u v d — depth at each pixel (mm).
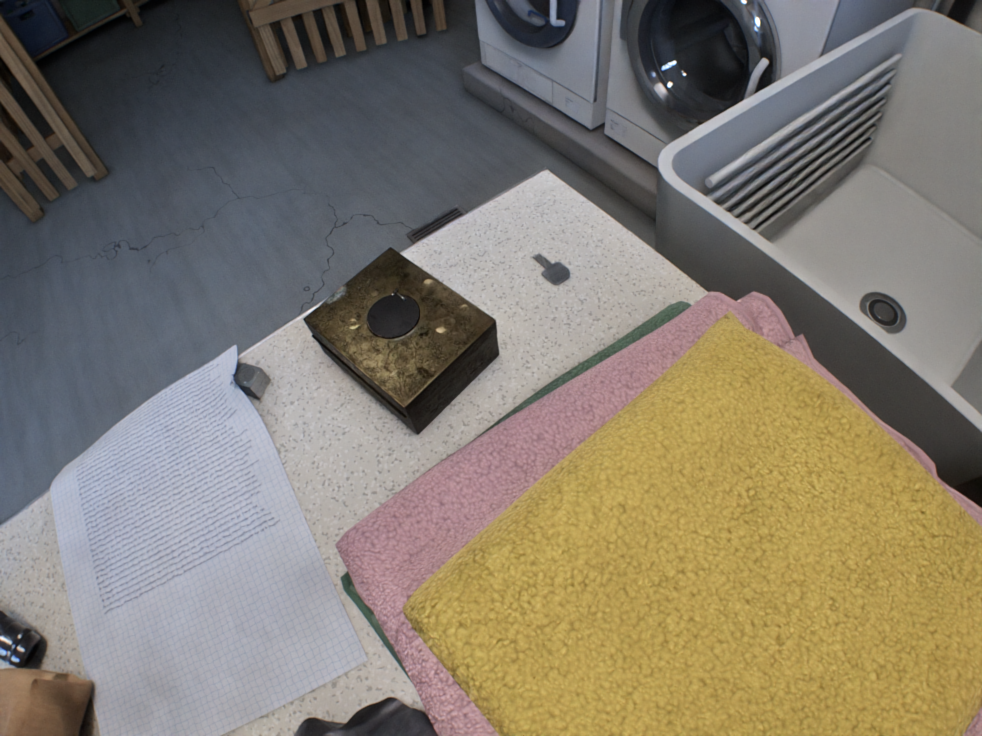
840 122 744
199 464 423
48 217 1973
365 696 331
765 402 276
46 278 1781
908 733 189
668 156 545
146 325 1619
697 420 268
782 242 880
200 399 454
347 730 314
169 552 386
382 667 340
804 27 1003
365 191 1850
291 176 1928
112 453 432
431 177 1862
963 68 737
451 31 2409
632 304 476
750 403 275
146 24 2900
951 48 735
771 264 476
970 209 850
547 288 491
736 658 220
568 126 1807
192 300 1656
